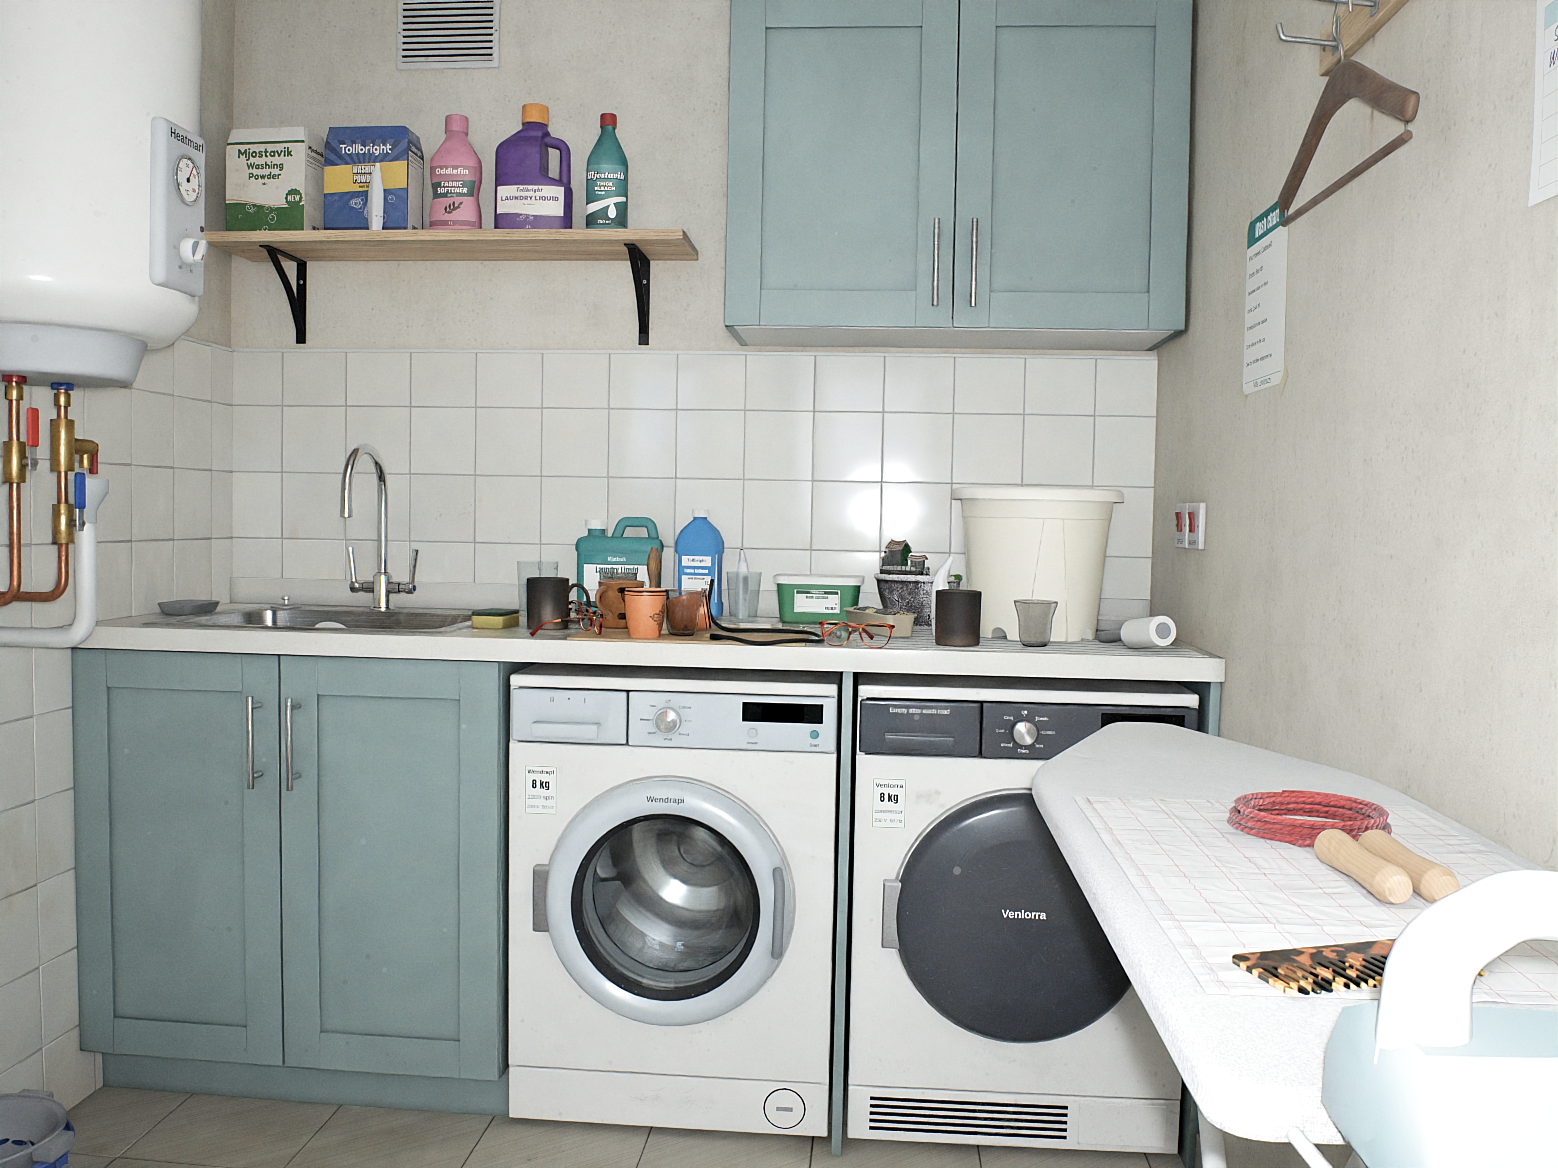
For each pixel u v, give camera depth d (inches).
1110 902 35.06
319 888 90.09
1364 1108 20.96
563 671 91.47
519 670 93.05
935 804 87.40
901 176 96.41
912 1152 88.53
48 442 87.47
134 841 91.13
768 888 86.72
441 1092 92.77
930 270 96.28
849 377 108.47
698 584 105.58
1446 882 34.12
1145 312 95.17
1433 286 52.46
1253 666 77.14
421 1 109.93
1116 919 33.73
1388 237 57.35
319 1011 90.36
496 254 108.01
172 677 89.93
